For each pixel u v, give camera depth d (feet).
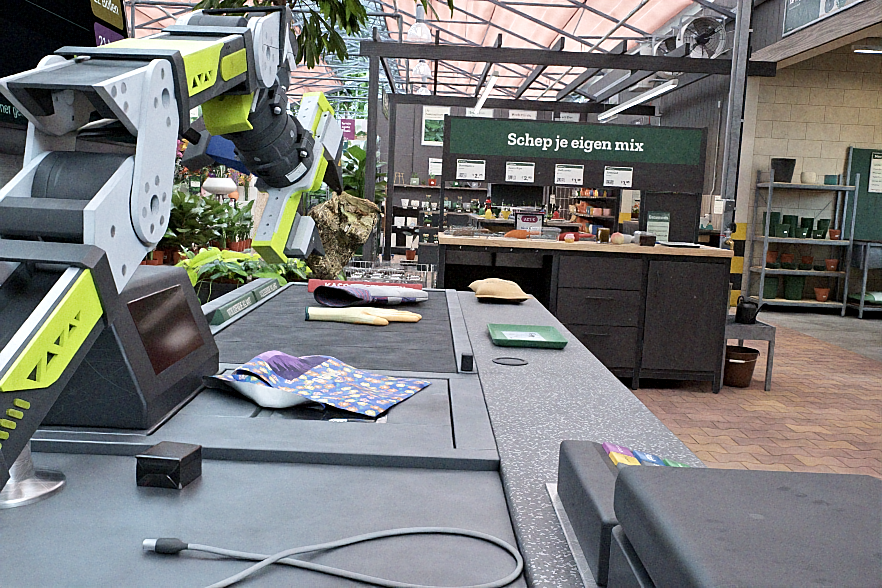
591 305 16.547
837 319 29.754
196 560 2.017
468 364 4.102
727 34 32.982
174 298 3.540
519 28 55.323
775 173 30.728
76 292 1.285
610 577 1.358
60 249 1.342
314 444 2.842
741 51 18.230
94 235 1.366
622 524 1.302
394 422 3.187
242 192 52.131
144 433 2.875
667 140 18.244
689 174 18.342
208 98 1.801
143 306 3.174
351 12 16.326
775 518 1.147
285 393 3.275
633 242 17.574
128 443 2.764
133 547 2.072
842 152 31.528
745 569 0.980
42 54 2.124
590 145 18.238
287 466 2.731
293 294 6.883
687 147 18.268
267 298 6.460
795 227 30.771
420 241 41.660
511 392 3.759
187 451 2.536
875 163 31.435
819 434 14.118
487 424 3.197
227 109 2.280
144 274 3.448
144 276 3.376
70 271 1.317
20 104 1.438
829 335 25.726
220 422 3.075
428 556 2.101
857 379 19.019
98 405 2.895
